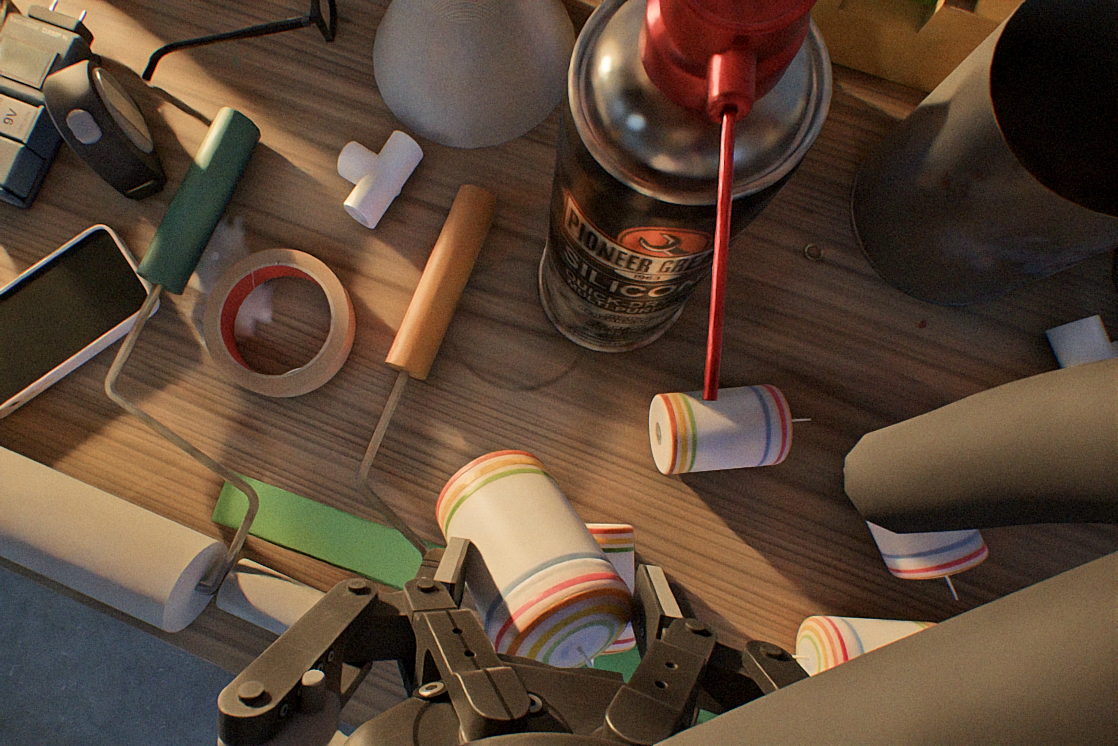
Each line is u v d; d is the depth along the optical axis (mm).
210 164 398
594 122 214
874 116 409
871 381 390
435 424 402
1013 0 348
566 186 250
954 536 329
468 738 112
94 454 413
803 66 197
